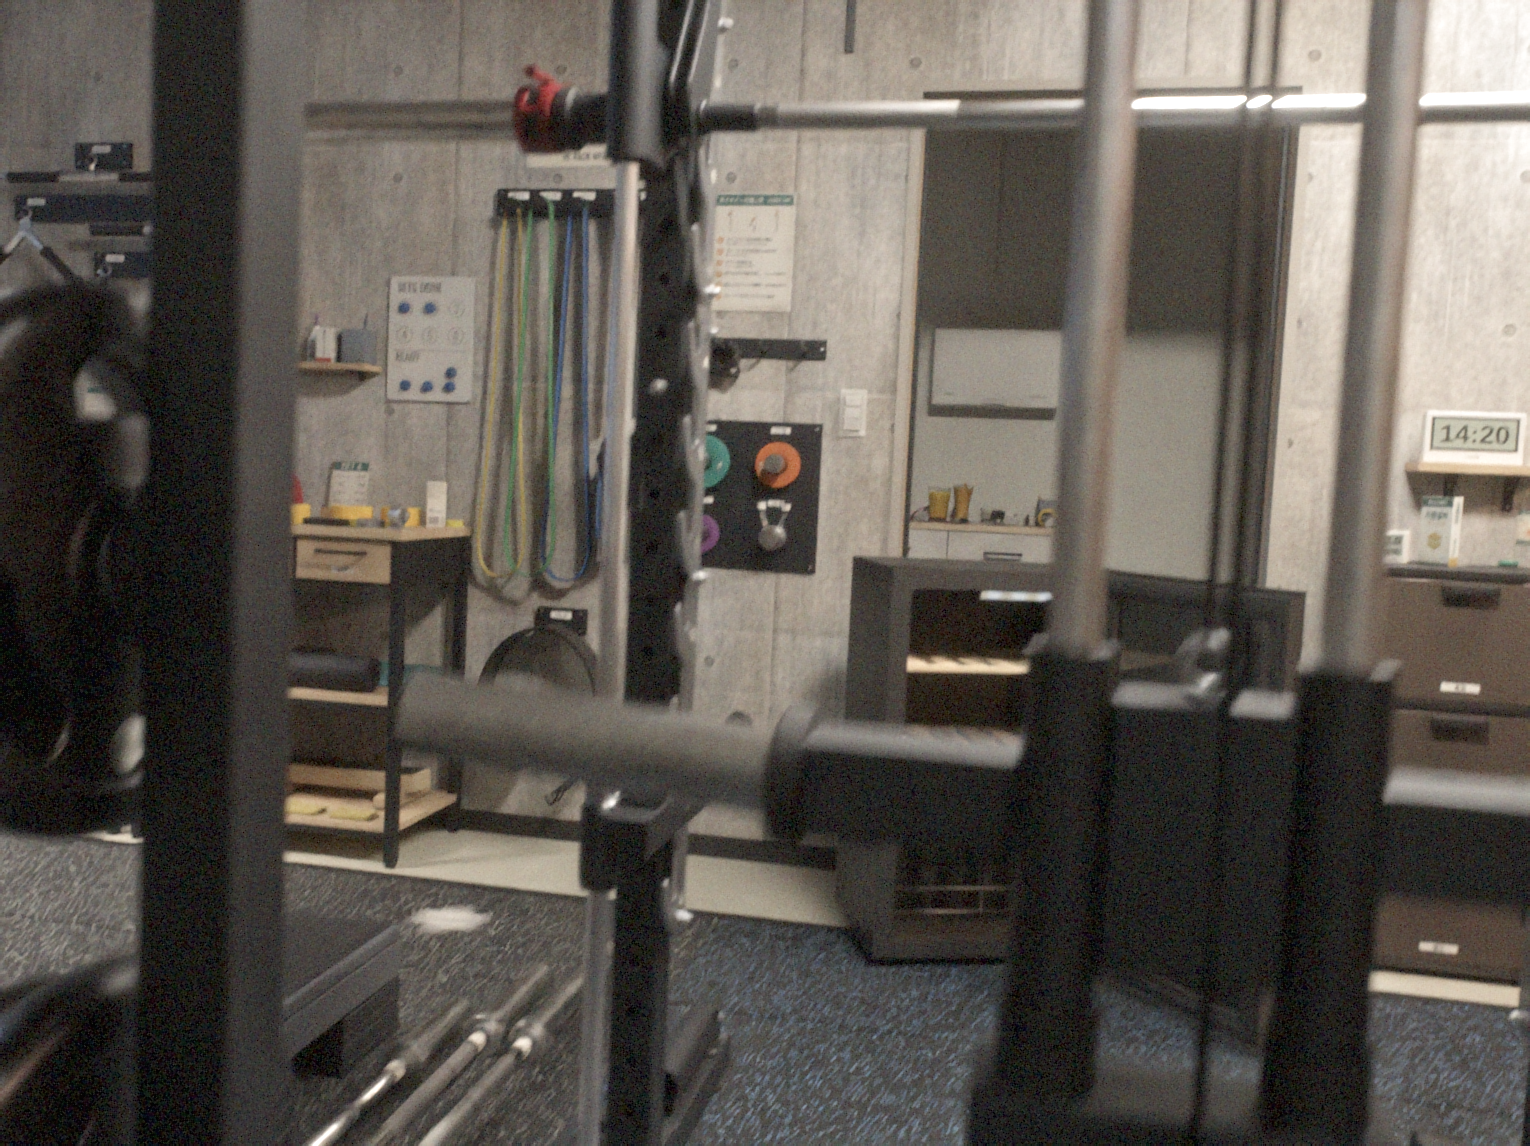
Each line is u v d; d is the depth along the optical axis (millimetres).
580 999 2435
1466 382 3071
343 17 3613
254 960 821
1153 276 4583
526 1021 2247
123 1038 846
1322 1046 579
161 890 800
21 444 734
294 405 827
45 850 3301
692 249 1649
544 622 3433
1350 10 3079
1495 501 3072
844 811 660
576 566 3559
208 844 791
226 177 764
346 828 3301
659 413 1715
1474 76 3031
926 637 3080
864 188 3340
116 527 798
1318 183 3114
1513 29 3009
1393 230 562
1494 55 3020
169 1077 806
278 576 821
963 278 4720
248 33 759
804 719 675
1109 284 589
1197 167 4532
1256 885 589
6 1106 752
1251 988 592
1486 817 598
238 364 771
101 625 802
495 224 3553
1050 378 4575
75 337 766
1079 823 596
